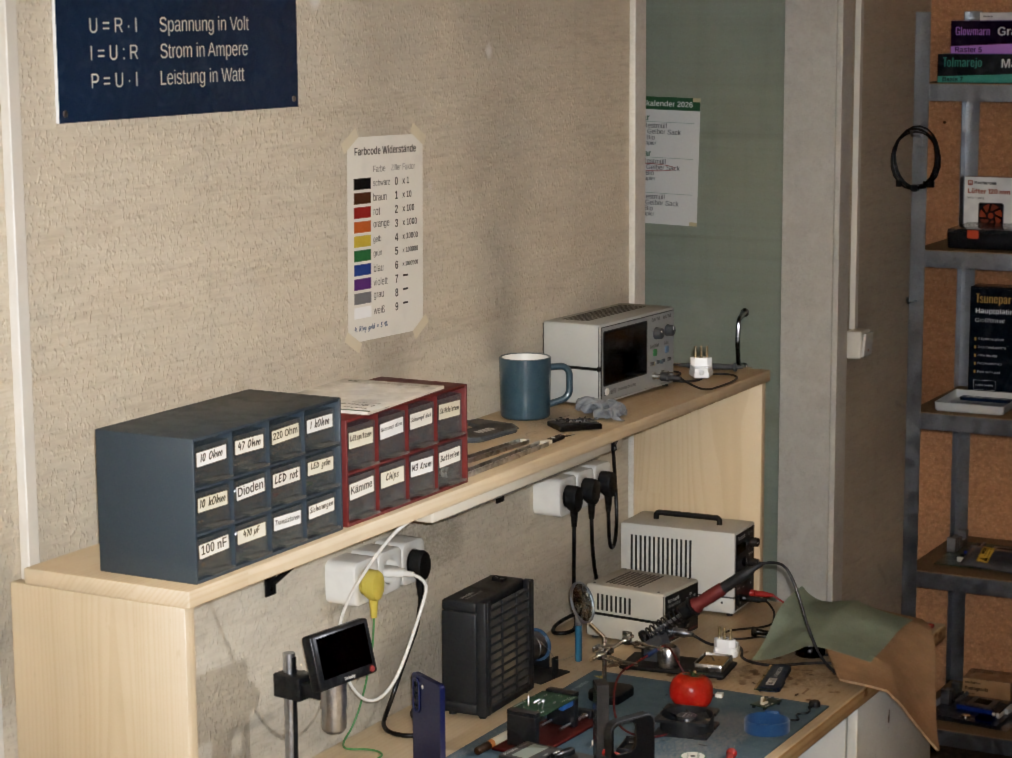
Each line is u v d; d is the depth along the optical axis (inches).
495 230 139.79
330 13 121.44
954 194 214.56
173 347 111.21
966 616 220.43
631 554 154.30
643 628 144.52
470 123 135.97
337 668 115.45
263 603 119.99
